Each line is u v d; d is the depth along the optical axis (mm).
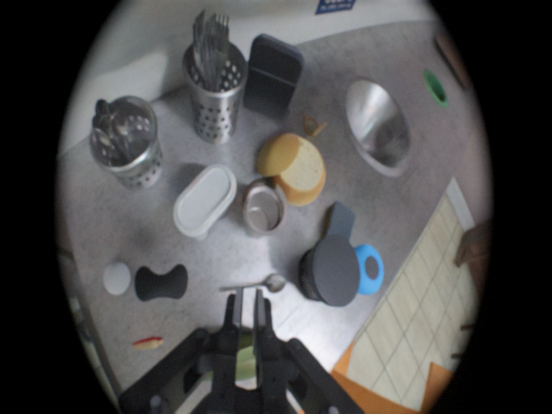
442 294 1722
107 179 352
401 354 1443
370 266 402
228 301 152
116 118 267
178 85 439
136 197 360
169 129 413
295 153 397
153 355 304
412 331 1524
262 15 441
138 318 312
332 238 341
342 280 326
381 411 631
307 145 436
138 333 306
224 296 361
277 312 379
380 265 411
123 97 309
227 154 436
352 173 521
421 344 1517
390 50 769
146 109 323
